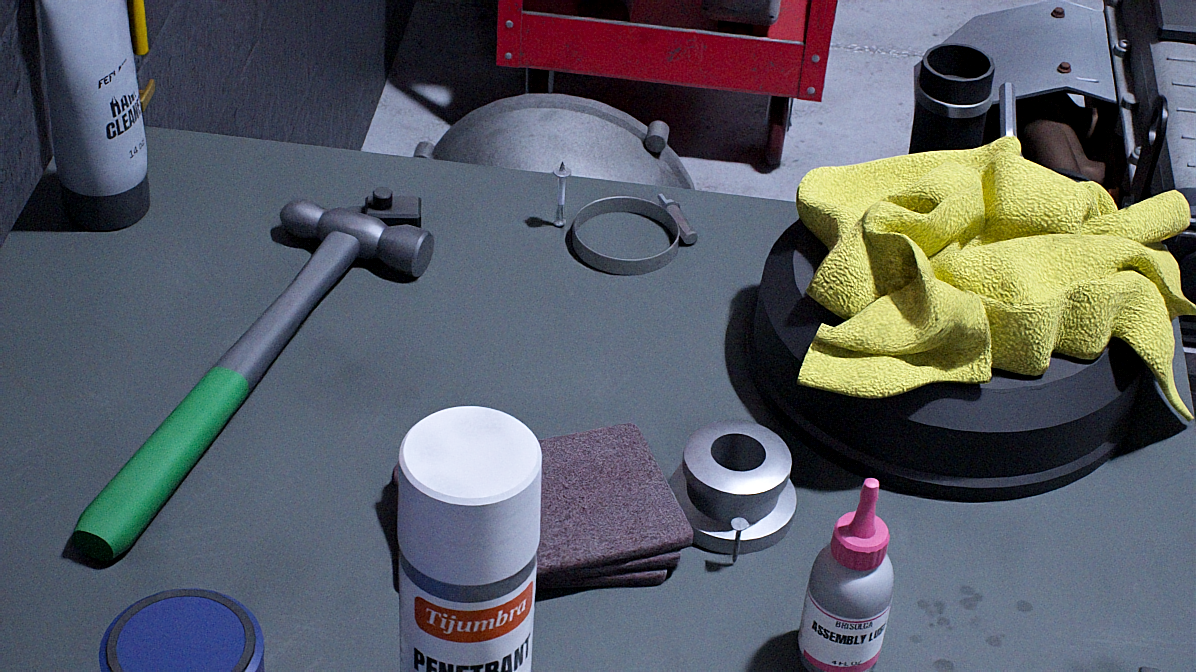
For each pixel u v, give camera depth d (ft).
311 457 3.911
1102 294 3.837
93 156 4.275
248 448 3.921
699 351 4.222
